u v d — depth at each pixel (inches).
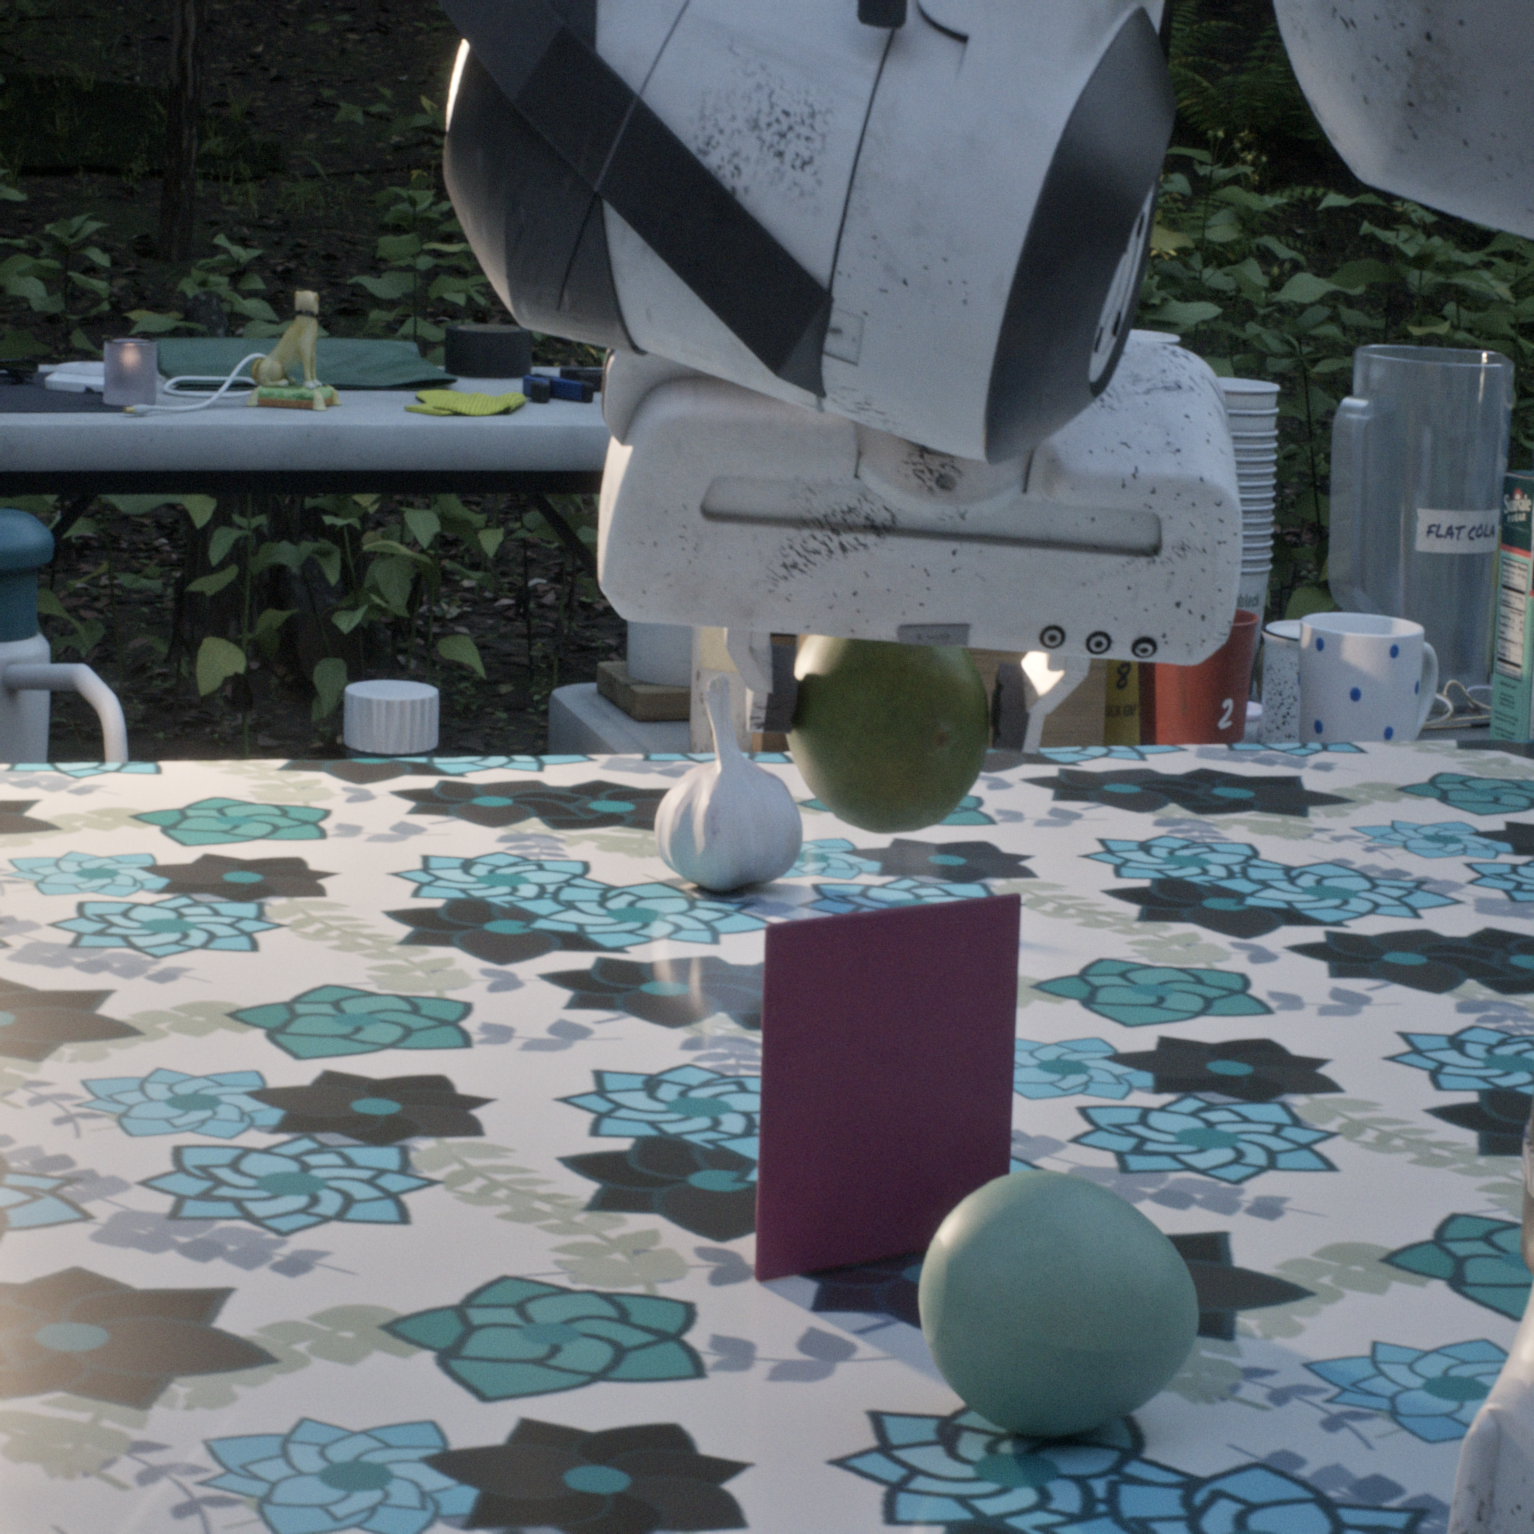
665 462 43.03
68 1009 53.27
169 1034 52.33
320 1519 36.05
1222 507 43.31
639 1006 55.08
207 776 69.12
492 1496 36.89
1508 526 95.71
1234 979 58.08
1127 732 94.04
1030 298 35.69
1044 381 36.30
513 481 169.77
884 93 35.78
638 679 102.51
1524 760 76.39
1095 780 72.49
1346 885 64.67
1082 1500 37.46
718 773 61.68
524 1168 47.30
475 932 58.85
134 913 58.89
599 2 36.13
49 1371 39.40
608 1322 41.97
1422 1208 47.14
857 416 37.26
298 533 292.25
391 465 165.50
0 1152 46.64
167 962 56.11
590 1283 43.21
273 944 57.49
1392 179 27.76
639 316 36.99
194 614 293.30
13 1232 43.70
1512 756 76.75
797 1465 38.09
